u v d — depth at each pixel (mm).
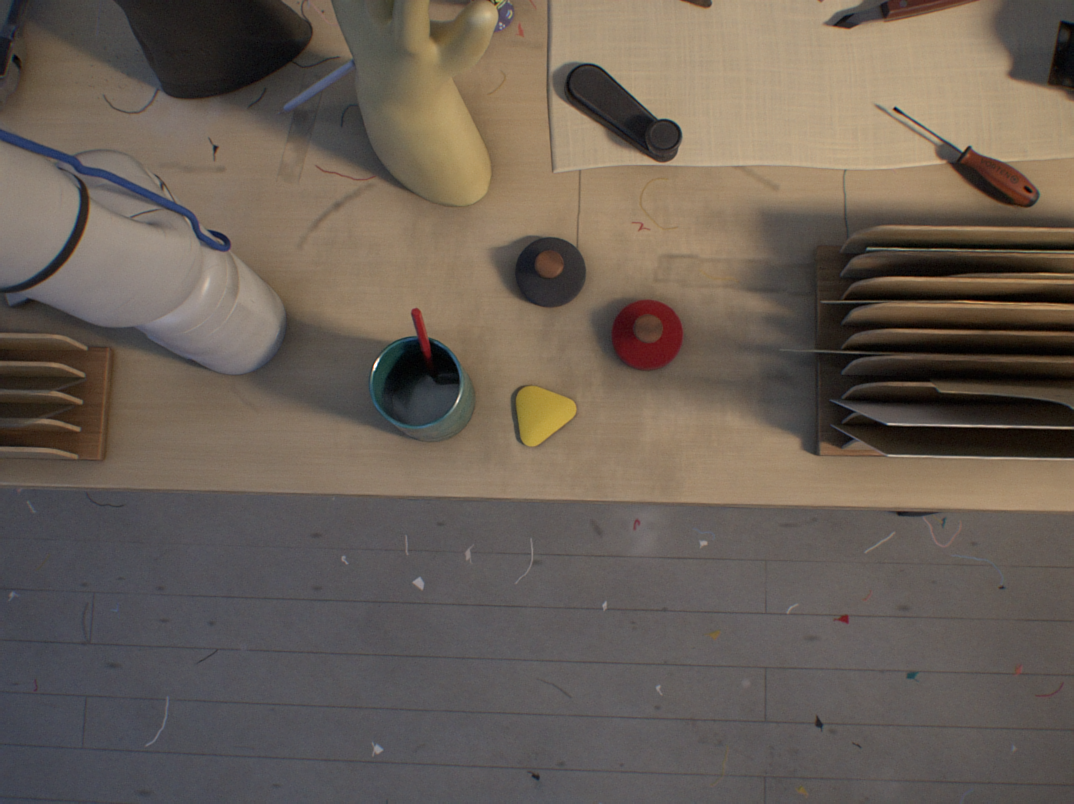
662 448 1056
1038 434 973
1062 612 1880
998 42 1095
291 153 1118
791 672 1891
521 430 1060
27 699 1954
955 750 1858
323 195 1110
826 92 1096
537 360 1074
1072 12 1095
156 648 1954
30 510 2002
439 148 1002
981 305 970
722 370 1063
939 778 1853
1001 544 1902
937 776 1854
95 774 1929
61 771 1932
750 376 1061
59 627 1969
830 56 1102
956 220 1072
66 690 1952
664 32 1114
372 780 1902
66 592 1977
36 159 645
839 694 1881
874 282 985
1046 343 992
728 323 1069
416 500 1967
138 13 992
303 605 1951
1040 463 1035
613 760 1886
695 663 1902
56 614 1972
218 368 1056
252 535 1974
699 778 1874
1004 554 1899
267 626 1949
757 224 1082
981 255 976
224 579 1965
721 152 1093
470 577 1943
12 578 1986
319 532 1968
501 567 1942
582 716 1899
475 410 1070
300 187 1112
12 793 1931
